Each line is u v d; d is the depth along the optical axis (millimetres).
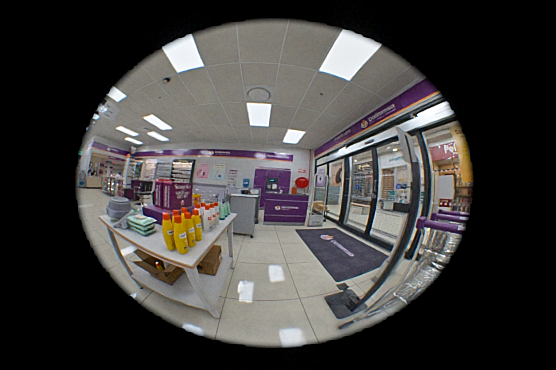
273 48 633
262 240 1803
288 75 1238
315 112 2328
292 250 1498
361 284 576
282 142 4679
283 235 2092
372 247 1317
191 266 237
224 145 4839
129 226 274
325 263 1098
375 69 577
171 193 501
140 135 2906
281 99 1978
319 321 241
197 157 4693
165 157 4489
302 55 738
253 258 1216
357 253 1228
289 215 2745
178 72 783
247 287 671
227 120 2951
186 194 657
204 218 526
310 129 3277
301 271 973
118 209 267
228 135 4117
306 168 5160
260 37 400
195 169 4669
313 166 5047
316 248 1538
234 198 1868
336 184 3311
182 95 1494
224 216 791
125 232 224
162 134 3351
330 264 1061
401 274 460
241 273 878
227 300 458
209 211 550
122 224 232
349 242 1652
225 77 1239
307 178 5148
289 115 2623
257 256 1276
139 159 3957
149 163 4312
